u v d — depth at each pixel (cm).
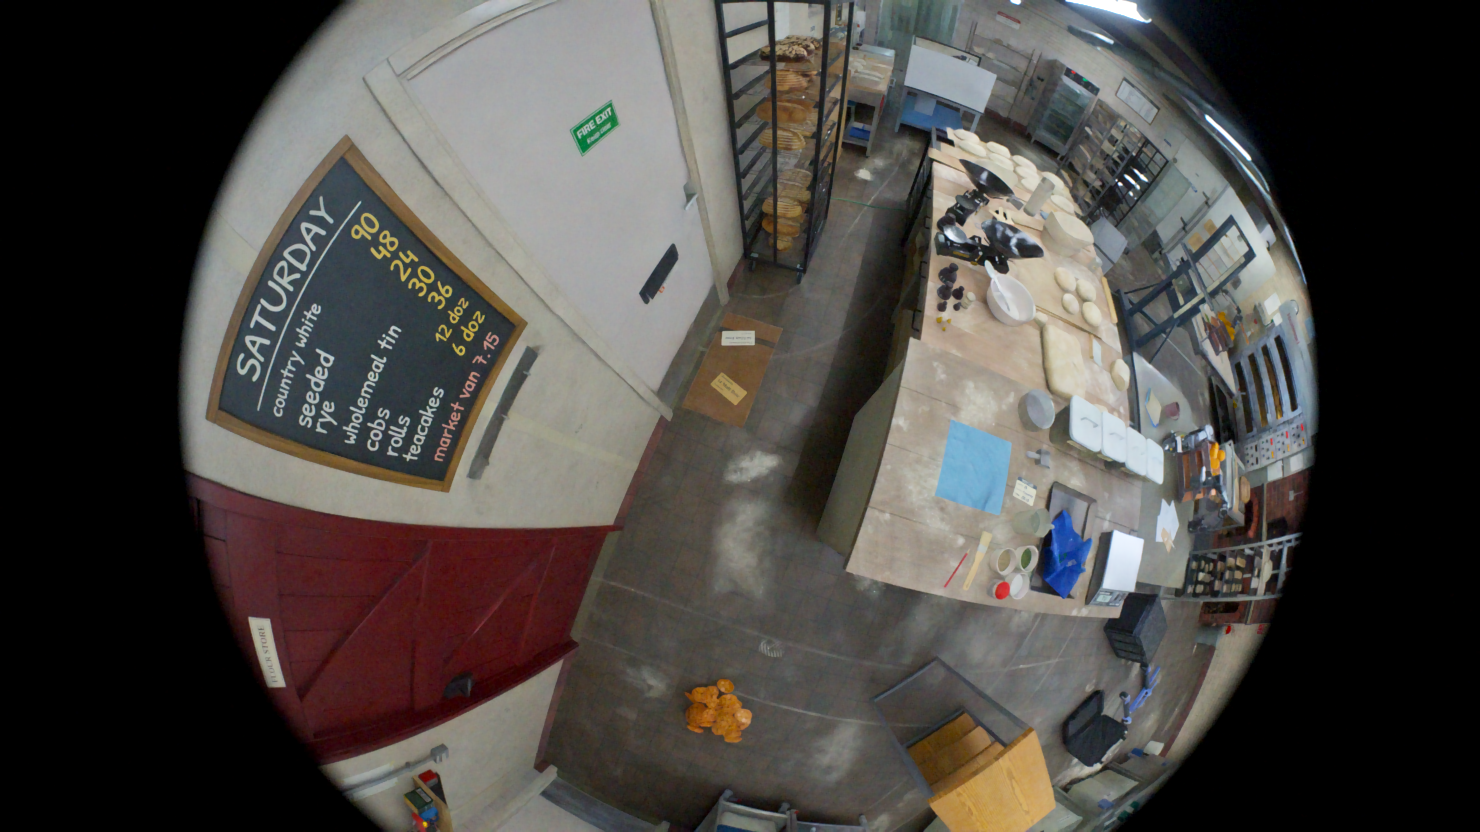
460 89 29.1
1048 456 88.1
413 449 49.6
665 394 192.4
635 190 100.1
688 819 100.2
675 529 180.8
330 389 27.1
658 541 178.8
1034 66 216.6
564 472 114.7
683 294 169.6
